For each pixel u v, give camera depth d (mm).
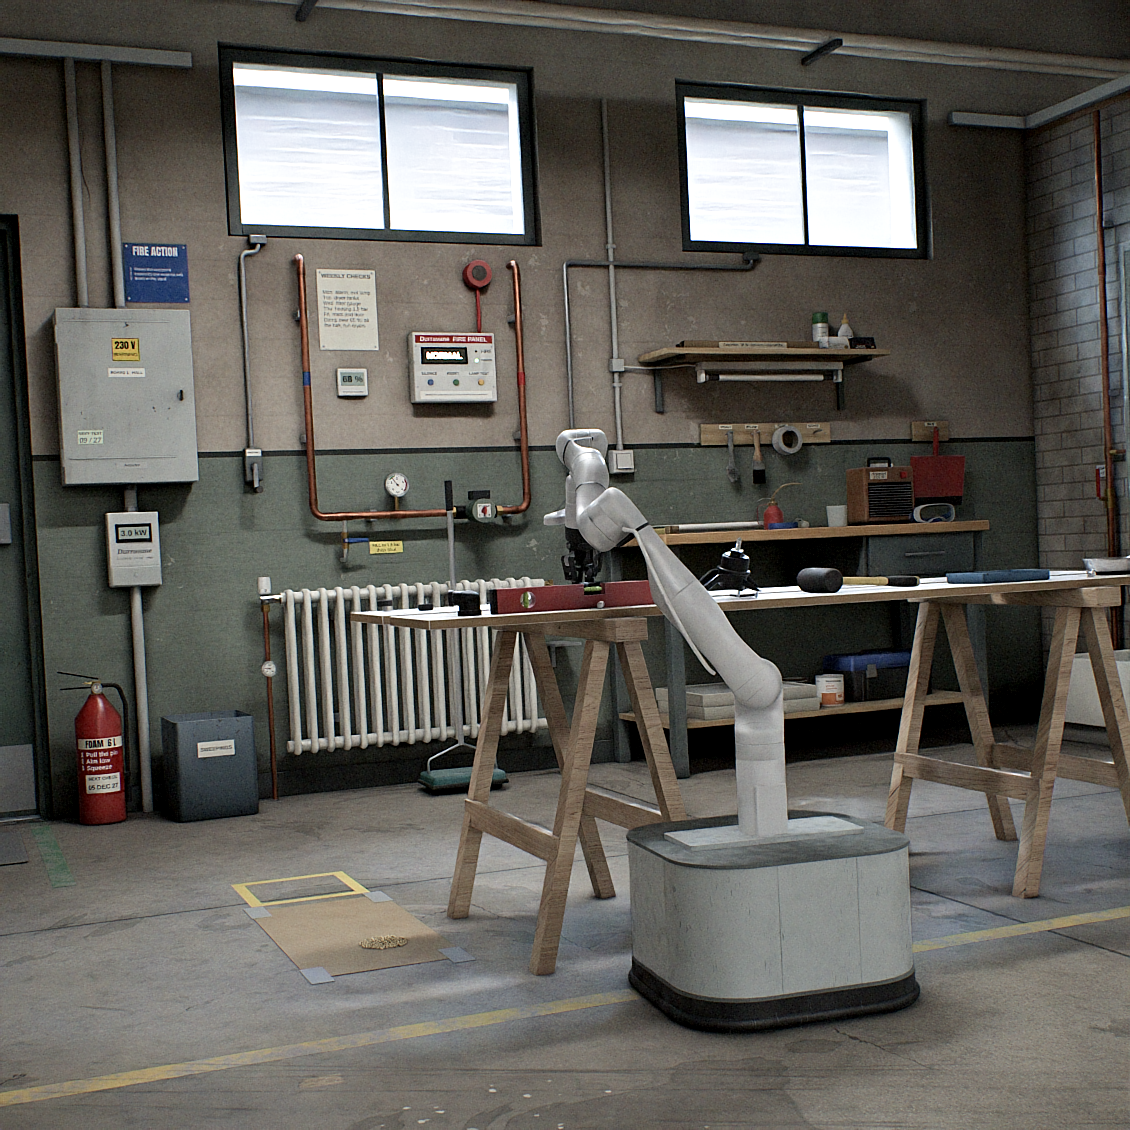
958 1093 2359
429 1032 2774
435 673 5768
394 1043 2723
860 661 6068
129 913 3835
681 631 2891
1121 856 3972
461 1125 2320
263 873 4249
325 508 5669
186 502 5479
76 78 5320
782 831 2897
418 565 5807
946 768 3916
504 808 5133
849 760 5864
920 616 4143
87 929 3685
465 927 3537
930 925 3367
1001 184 6798
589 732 3151
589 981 3055
